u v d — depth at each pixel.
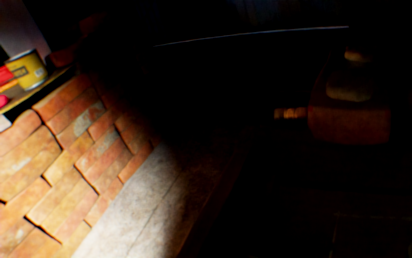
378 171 0.316
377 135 0.338
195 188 0.945
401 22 1.923
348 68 0.421
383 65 0.411
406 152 0.331
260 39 2.238
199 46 2.442
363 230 0.255
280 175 0.344
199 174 1.005
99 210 0.865
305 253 0.247
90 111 0.847
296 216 0.288
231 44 2.280
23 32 0.869
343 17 2.063
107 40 0.895
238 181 0.280
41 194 0.636
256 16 2.338
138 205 0.907
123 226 0.824
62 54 0.746
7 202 0.555
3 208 0.538
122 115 1.009
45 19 0.808
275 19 2.327
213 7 2.425
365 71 0.379
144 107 1.130
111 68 0.936
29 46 0.925
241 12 2.378
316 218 0.280
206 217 0.239
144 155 1.130
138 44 1.064
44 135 0.658
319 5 2.126
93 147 0.860
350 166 0.334
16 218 0.564
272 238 0.269
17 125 0.575
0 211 0.531
